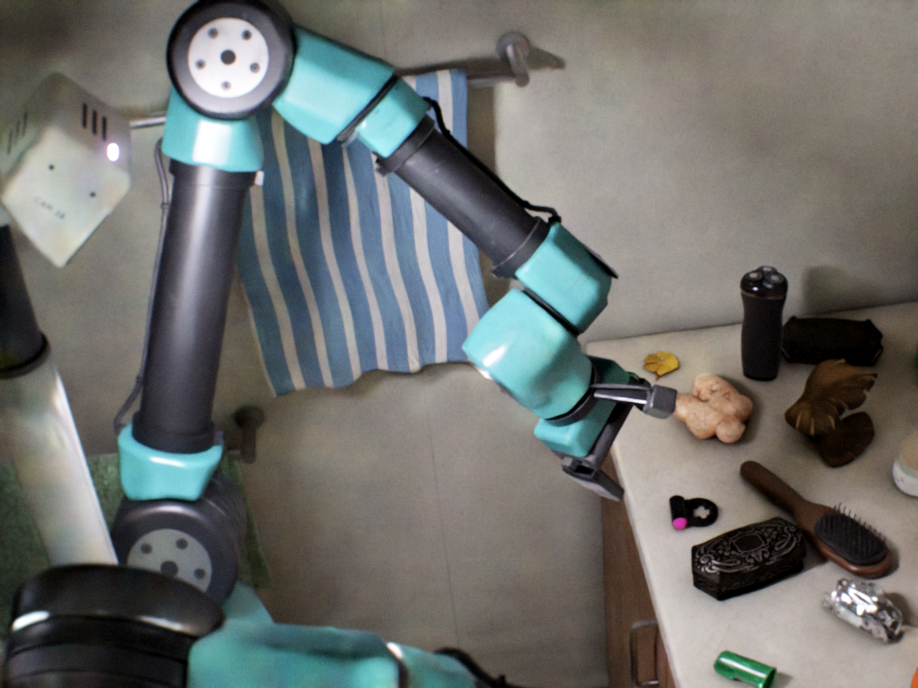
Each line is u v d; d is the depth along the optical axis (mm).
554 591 2314
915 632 1606
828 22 1809
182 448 1347
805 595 1655
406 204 1763
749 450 1850
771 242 1992
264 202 1724
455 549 2223
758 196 1945
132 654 663
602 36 1768
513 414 2089
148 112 1715
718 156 1898
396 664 706
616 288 1992
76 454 1053
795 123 1888
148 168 1759
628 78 1808
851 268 2042
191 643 688
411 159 1313
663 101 1836
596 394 1415
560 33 1756
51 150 876
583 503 2213
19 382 986
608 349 2015
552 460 2152
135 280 1848
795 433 1873
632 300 2009
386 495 2136
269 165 1697
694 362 1990
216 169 1277
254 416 1999
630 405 1468
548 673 2428
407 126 1295
